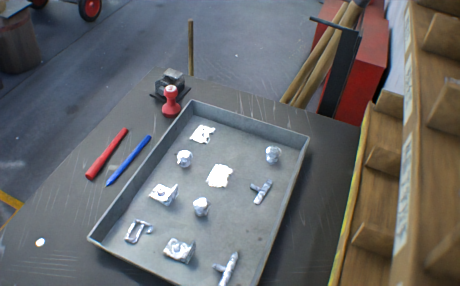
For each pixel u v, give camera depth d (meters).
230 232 0.577
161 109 0.790
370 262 0.464
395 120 0.673
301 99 0.936
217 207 0.611
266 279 0.521
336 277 0.445
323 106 0.803
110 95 2.089
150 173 0.661
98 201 0.617
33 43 2.227
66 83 2.169
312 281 0.518
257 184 0.647
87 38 2.555
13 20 2.018
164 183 0.646
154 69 0.898
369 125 0.661
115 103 2.038
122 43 2.503
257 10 2.909
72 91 2.113
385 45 1.536
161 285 0.513
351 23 0.748
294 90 1.106
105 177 0.655
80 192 0.629
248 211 0.606
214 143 0.718
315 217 0.599
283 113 0.787
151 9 2.889
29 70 2.270
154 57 2.377
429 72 0.391
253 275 0.525
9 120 1.927
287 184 0.648
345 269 0.458
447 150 0.301
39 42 2.523
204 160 0.686
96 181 0.648
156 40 2.534
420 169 0.278
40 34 2.607
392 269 0.248
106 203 0.614
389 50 1.620
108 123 0.757
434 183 0.274
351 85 1.536
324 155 0.701
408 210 0.259
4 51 2.120
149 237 0.568
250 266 0.535
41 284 0.505
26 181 1.631
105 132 0.737
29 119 1.935
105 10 2.879
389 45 1.664
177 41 2.527
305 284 0.514
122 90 2.123
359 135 0.742
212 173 0.657
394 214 0.519
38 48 2.315
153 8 2.903
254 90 2.141
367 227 0.449
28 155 1.747
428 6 0.524
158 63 2.327
